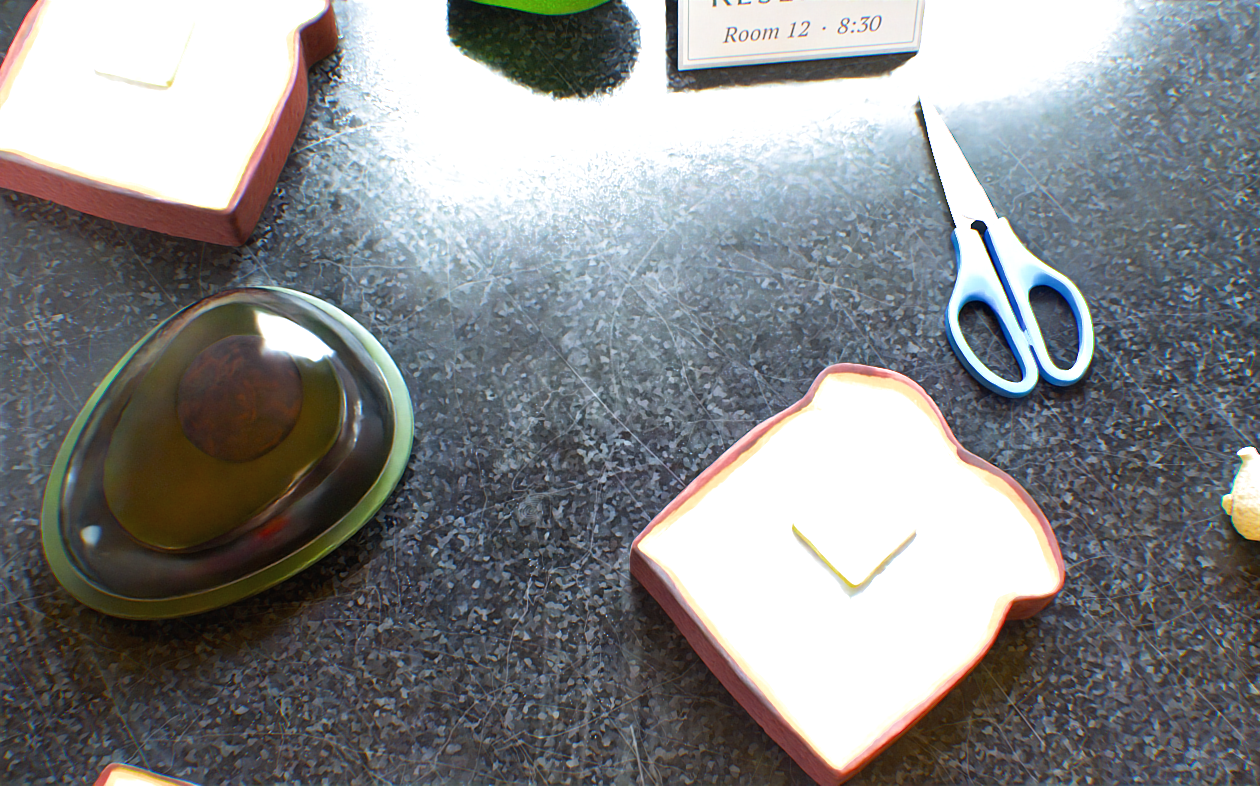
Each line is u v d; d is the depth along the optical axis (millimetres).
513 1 608
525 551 536
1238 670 530
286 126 586
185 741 503
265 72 586
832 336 577
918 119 620
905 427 536
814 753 486
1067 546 546
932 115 615
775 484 525
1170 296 591
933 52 634
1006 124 621
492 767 504
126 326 565
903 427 536
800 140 613
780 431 533
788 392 566
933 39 637
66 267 574
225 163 568
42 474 540
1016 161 613
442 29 628
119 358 560
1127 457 561
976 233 590
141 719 506
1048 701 522
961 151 614
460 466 548
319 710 510
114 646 515
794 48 624
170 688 510
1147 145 620
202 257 579
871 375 543
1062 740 517
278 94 581
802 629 504
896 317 581
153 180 564
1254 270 597
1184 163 617
